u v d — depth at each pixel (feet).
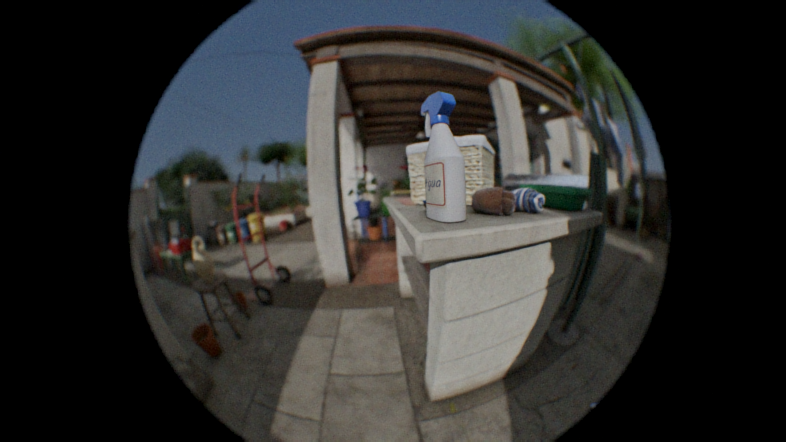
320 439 0.697
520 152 4.870
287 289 4.529
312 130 3.988
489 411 1.086
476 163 1.418
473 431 0.829
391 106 9.957
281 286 4.663
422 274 3.040
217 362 1.204
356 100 8.409
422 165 1.762
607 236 5.676
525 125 9.584
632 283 1.614
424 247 0.736
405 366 2.218
